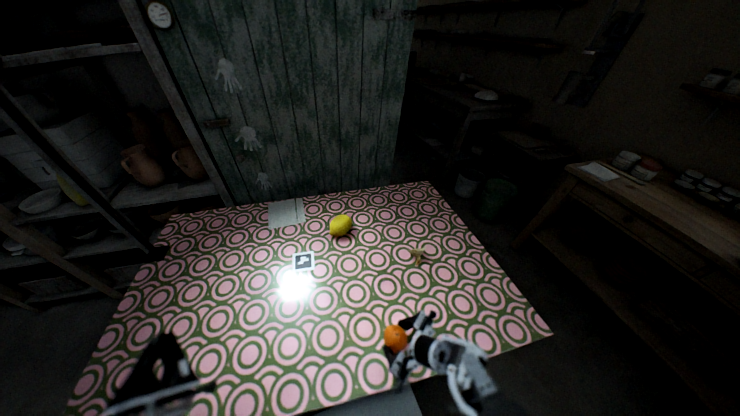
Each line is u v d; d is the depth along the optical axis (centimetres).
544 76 171.9
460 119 192.5
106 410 19.8
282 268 66.3
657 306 92.6
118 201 89.7
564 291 135.1
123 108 102.9
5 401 87.9
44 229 99.2
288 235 76.6
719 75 82.5
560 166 166.1
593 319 120.8
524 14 176.7
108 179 97.8
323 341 50.8
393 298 59.0
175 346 27.0
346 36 67.1
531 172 162.2
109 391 41.9
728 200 87.0
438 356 36.4
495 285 61.5
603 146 141.8
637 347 107.8
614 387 95.3
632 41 116.6
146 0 50.6
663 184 100.3
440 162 264.2
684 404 87.1
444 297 59.0
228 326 53.1
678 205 87.3
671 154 110.0
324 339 51.2
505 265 151.3
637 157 105.2
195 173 96.2
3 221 78.4
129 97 102.6
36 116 75.6
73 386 95.5
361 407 61.8
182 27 56.2
